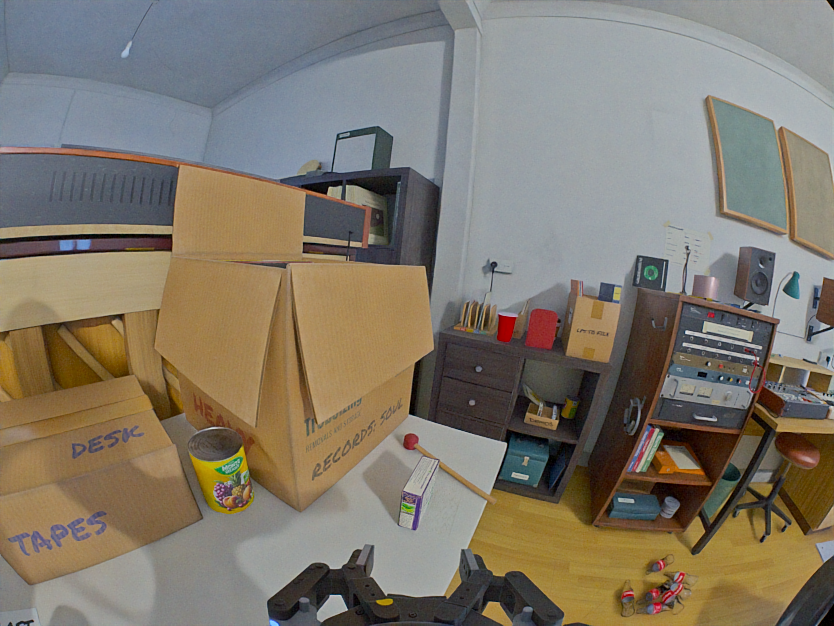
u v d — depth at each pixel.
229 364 0.281
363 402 0.433
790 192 0.569
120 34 0.851
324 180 1.521
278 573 0.216
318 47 1.860
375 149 1.493
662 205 1.096
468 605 0.086
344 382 0.322
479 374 1.258
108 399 0.257
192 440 0.288
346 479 0.407
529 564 0.786
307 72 2.052
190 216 0.421
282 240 0.637
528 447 1.274
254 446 0.335
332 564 0.247
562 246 1.390
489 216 1.550
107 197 0.298
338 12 1.408
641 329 1.073
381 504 0.362
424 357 1.706
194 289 0.339
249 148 2.479
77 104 1.209
